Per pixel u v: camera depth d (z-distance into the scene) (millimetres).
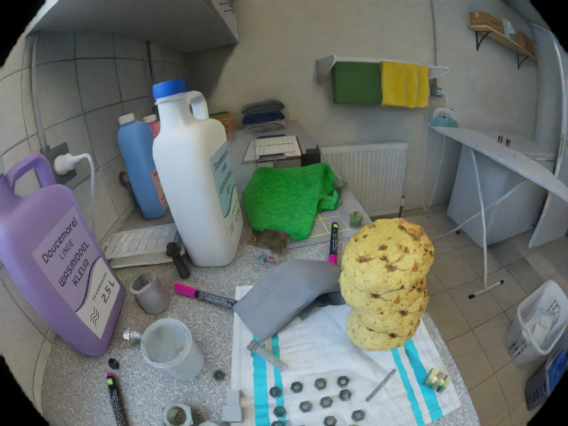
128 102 608
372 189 1703
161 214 554
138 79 656
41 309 161
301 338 267
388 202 1779
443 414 147
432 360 209
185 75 1156
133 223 541
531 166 757
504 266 1288
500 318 960
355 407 183
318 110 1466
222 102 1376
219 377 220
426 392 177
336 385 208
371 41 1229
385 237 182
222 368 235
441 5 1031
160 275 377
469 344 905
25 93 189
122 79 556
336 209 511
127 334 248
